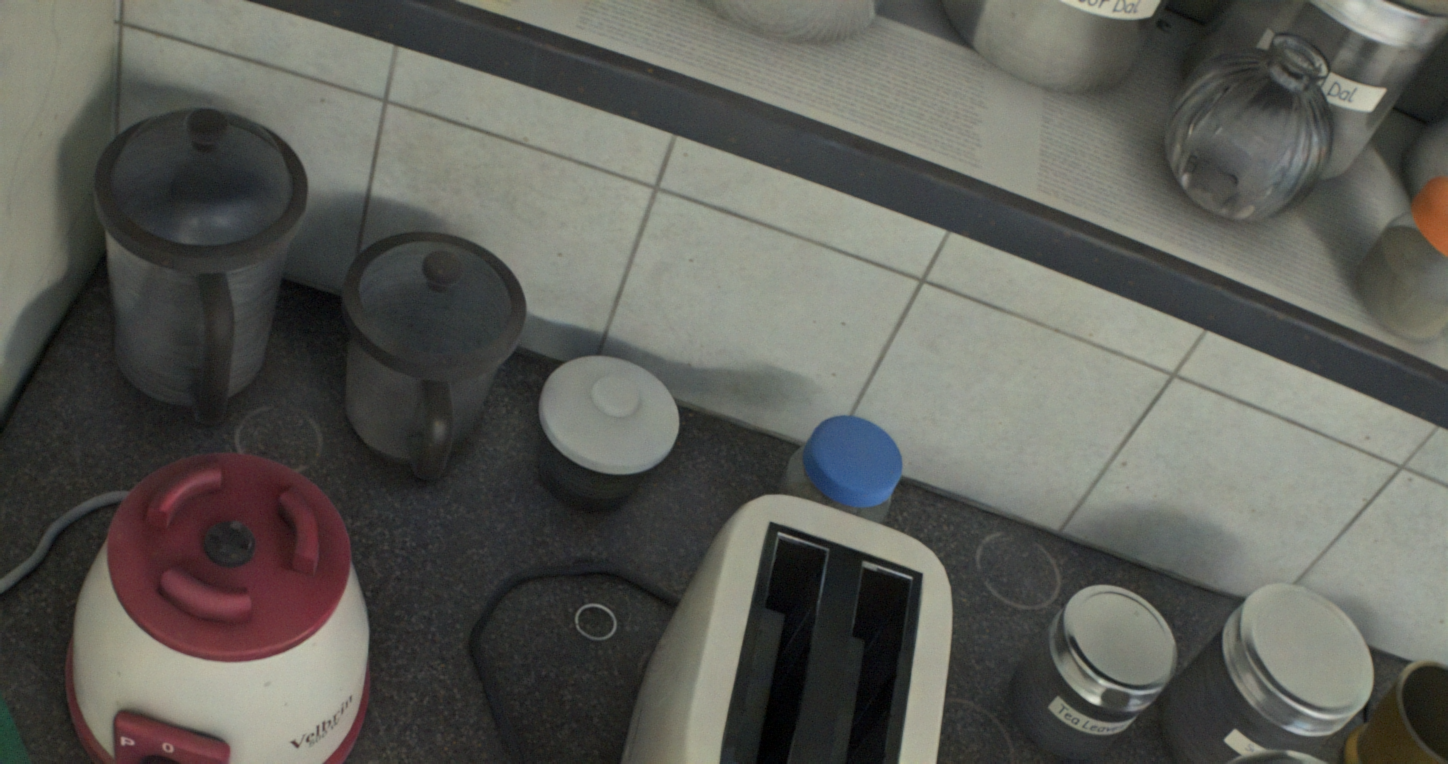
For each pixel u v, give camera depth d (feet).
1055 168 2.875
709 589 3.470
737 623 3.412
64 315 4.284
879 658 3.642
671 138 3.826
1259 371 4.003
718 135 2.794
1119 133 2.981
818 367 4.316
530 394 4.409
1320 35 2.811
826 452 4.035
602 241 4.121
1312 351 2.883
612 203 4.017
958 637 4.349
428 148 3.985
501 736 3.884
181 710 3.282
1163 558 4.612
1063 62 2.935
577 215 4.069
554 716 3.944
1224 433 4.192
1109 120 2.994
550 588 4.119
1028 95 2.968
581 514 4.253
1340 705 3.983
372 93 3.879
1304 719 3.976
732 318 4.241
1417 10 2.727
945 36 2.998
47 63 3.495
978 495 4.571
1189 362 4.032
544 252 4.186
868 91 2.853
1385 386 2.905
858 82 2.859
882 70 2.894
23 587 3.773
